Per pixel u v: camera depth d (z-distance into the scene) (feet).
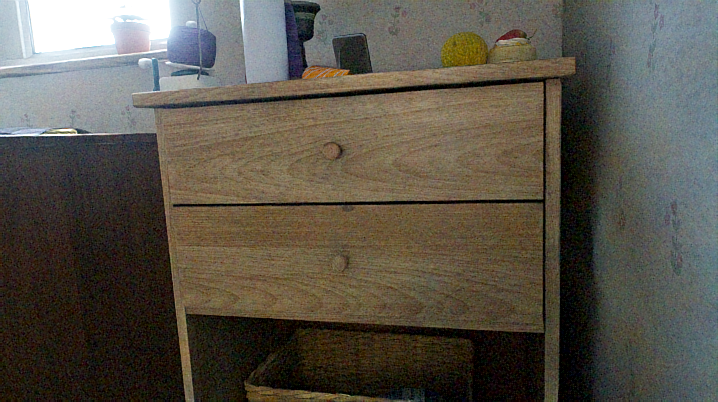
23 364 2.829
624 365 1.899
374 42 3.698
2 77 4.584
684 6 1.278
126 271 3.640
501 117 2.287
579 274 2.830
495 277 2.406
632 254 1.773
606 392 2.203
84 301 3.260
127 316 3.644
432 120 2.370
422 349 3.699
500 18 3.447
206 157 2.718
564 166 3.337
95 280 3.353
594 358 2.449
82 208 3.254
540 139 2.257
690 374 1.271
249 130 2.627
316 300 2.676
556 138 2.269
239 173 2.681
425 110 2.372
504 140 2.299
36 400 2.907
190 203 2.789
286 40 2.659
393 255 2.524
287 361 3.746
